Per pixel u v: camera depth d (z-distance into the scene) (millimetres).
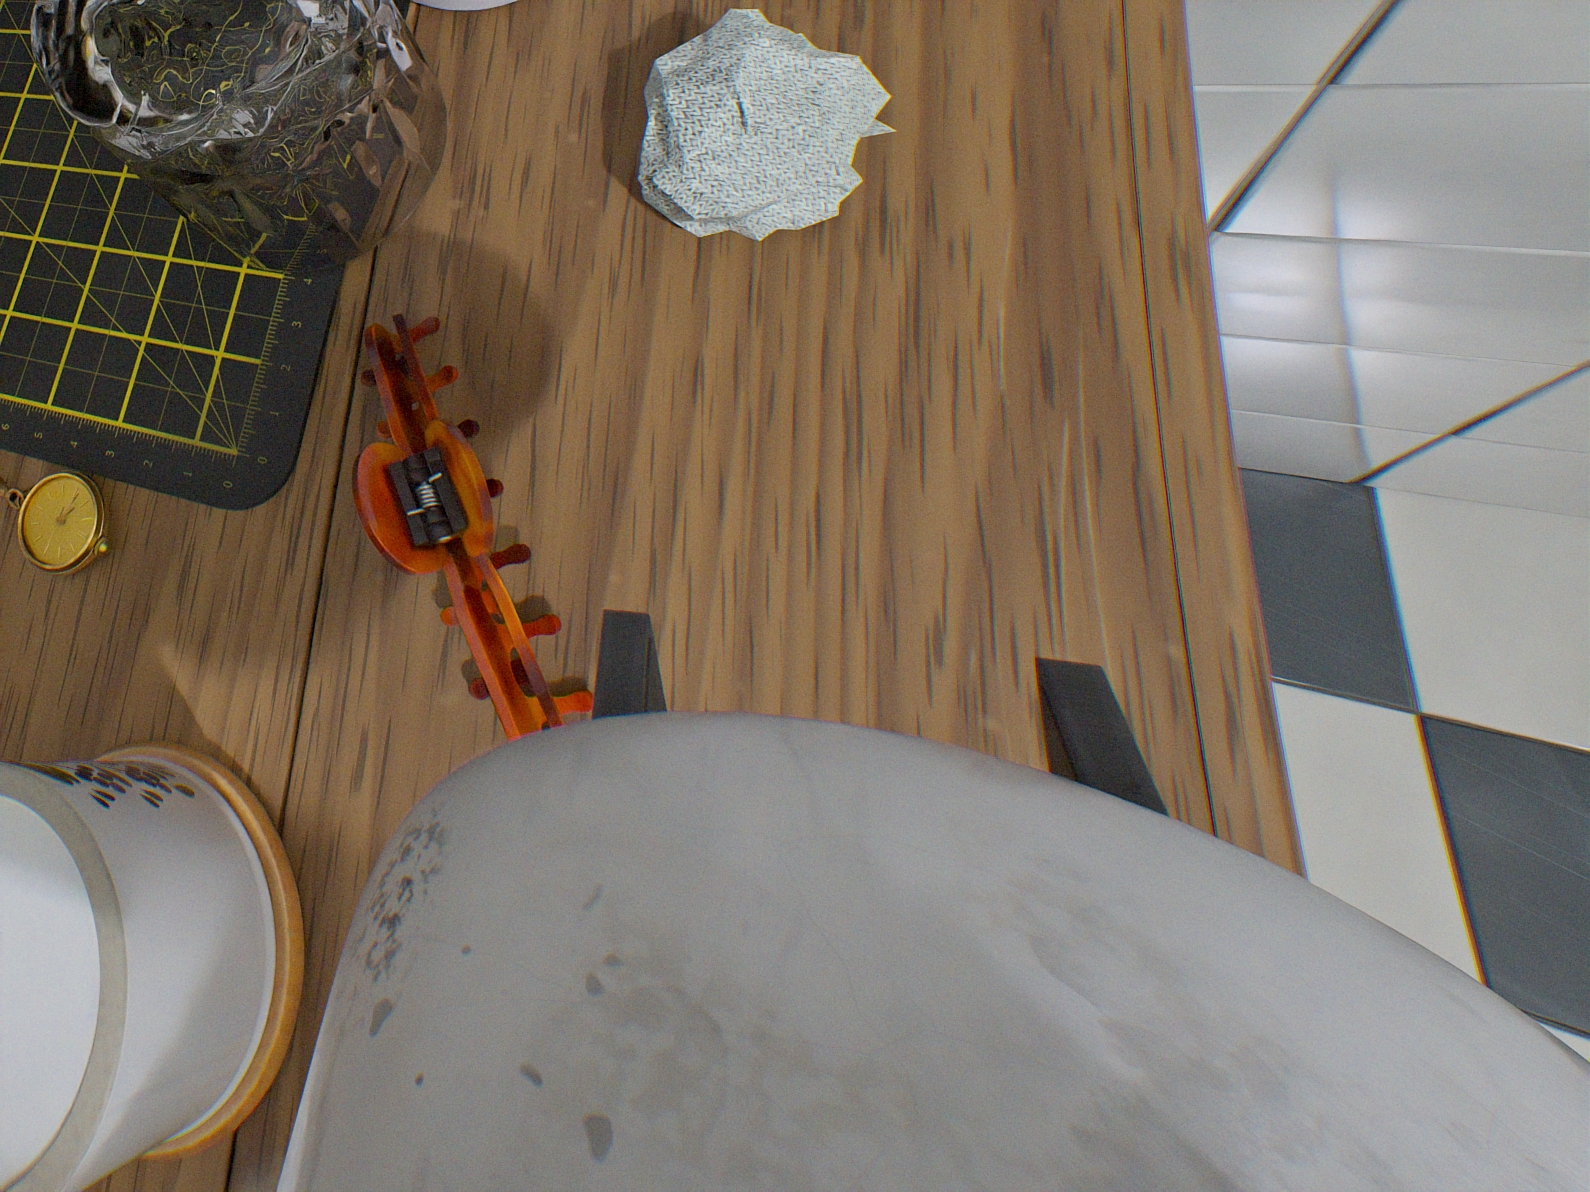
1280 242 581
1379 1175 59
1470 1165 60
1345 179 520
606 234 299
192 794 262
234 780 275
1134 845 73
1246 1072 62
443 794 93
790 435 263
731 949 69
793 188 261
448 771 264
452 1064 71
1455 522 856
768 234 271
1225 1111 60
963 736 231
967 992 65
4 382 355
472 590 263
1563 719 805
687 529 264
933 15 289
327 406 311
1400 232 550
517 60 331
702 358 277
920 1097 61
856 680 241
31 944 212
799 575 252
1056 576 235
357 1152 71
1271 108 483
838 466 257
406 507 253
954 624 238
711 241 288
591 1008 69
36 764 234
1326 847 817
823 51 277
